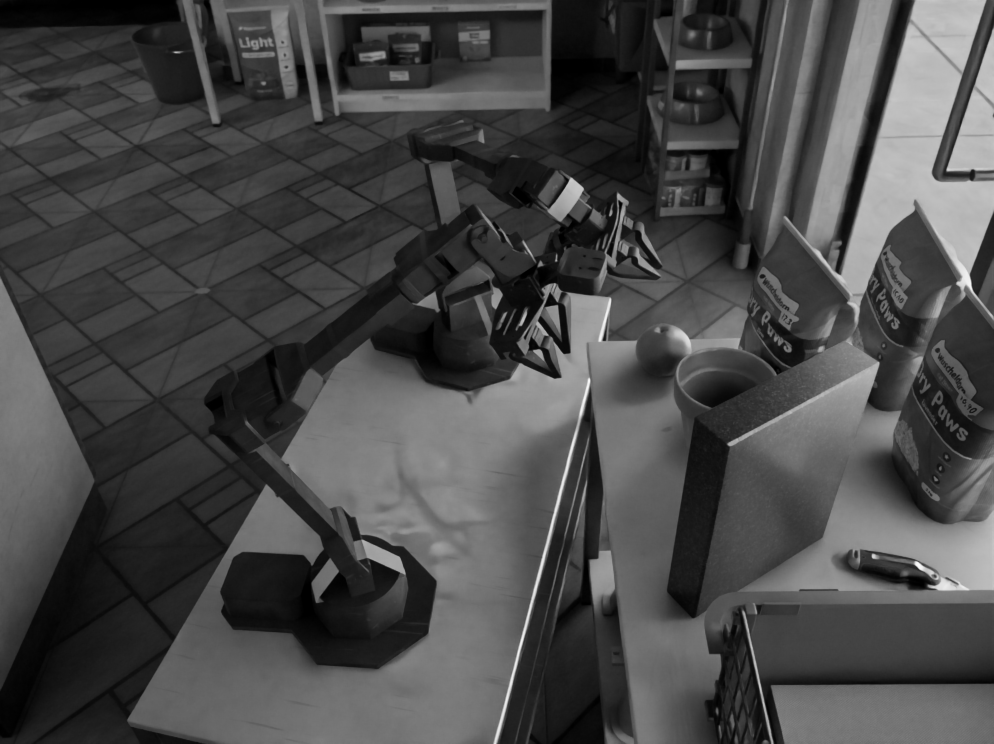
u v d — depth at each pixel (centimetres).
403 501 146.5
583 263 97.2
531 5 353.8
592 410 158.7
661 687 104.8
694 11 296.4
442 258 101.6
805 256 126.6
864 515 123.7
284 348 103.1
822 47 239.7
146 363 260.1
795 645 100.5
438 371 169.5
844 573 116.5
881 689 100.7
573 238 130.6
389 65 395.7
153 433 238.2
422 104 382.9
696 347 151.7
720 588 110.6
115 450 233.7
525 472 150.9
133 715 119.1
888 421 137.6
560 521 185.2
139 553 208.3
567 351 111.6
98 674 185.0
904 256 130.3
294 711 119.2
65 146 364.5
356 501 146.7
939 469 117.4
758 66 283.0
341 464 153.0
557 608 171.1
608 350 151.4
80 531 204.5
